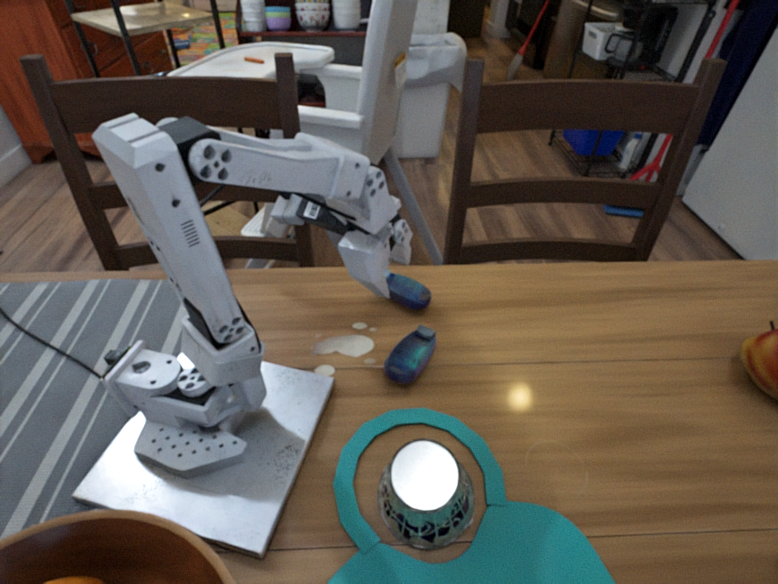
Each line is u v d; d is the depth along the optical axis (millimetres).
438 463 304
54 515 339
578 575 313
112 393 335
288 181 272
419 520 298
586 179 772
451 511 300
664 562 322
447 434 397
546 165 2451
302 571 315
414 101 2271
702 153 2069
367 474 369
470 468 373
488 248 839
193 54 4009
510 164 2455
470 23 4506
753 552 328
